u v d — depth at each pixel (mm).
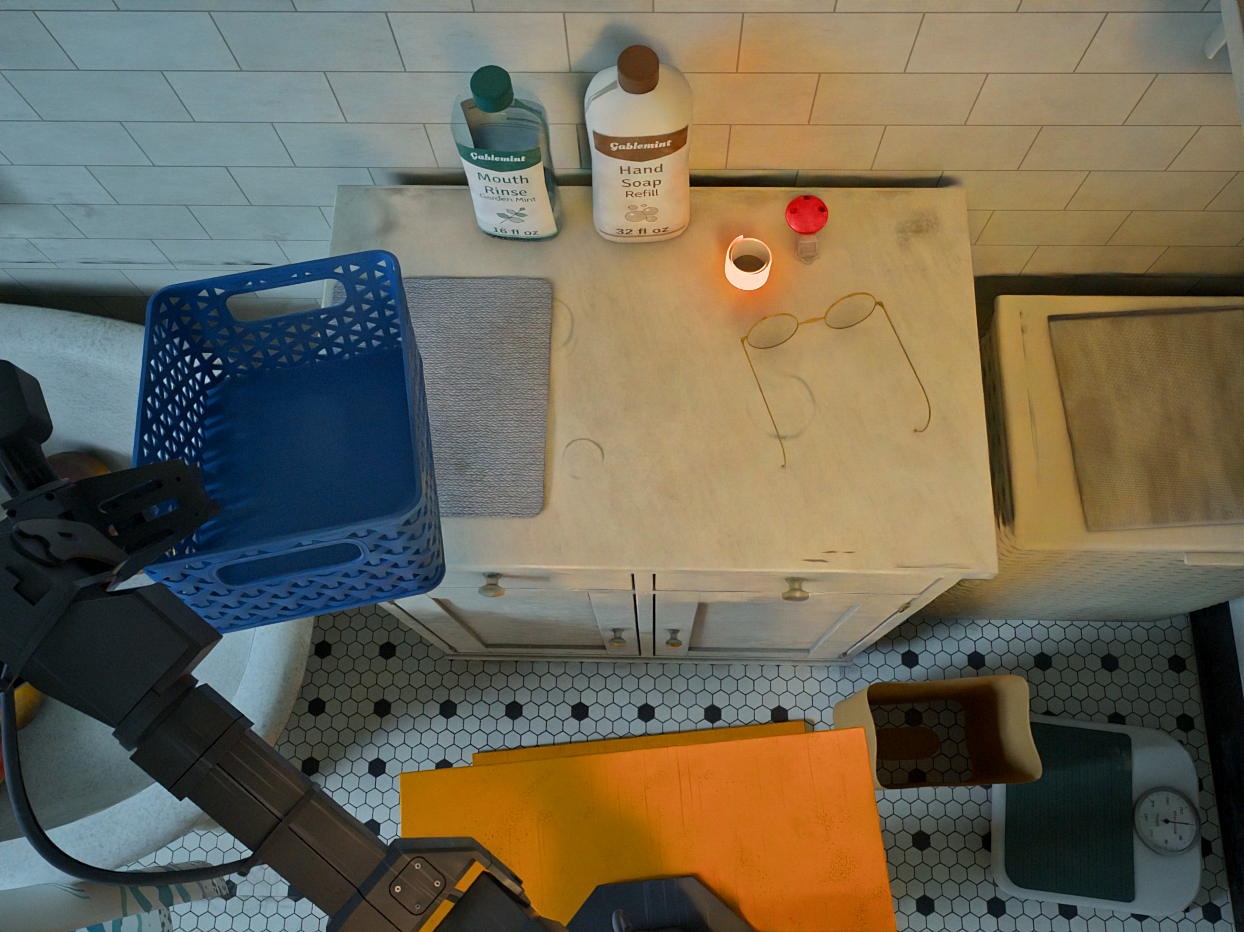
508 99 894
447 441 1024
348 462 873
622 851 942
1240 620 1629
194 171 1156
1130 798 1619
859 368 1042
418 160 1127
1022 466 1196
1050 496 1184
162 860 1672
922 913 1626
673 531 996
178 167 1149
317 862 535
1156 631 1750
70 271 1384
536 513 1000
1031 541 1169
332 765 1711
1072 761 1636
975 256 1300
